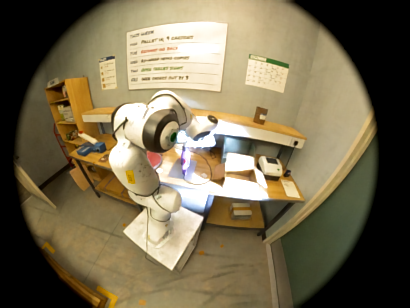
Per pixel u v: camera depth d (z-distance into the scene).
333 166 0.543
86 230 1.085
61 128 1.359
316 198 0.651
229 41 0.781
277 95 0.958
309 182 0.762
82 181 1.561
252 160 0.948
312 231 0.651
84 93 1.148
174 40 0.831
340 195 0.497
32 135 1.117
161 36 0.815
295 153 1.018
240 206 1.338
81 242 0.939
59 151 1.733
